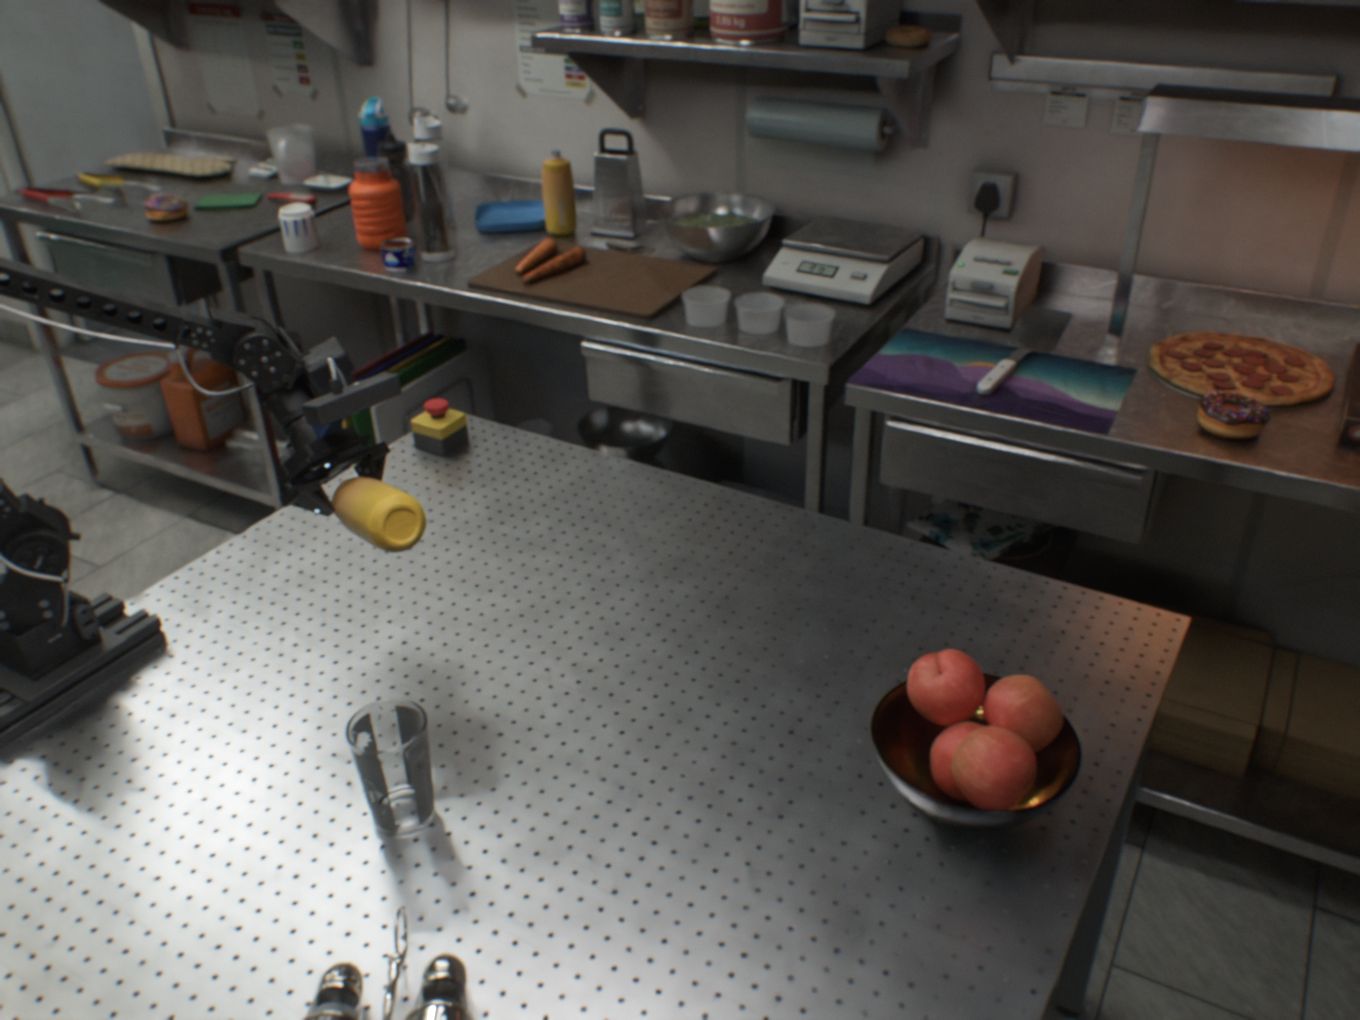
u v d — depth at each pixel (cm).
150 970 111.2
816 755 134.0
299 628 157.4
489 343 331.0
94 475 353.0
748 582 164.1
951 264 252.1
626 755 134.8
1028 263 221.2
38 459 373.3
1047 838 122.5
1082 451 187.6
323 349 145.2
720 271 248.3
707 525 177.4
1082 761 132.1
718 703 142.3
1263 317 221.4
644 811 127.2
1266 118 179.0
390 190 260.1
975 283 219.9
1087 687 143.0
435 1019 99.1
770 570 166.5
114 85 440.0
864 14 211.7
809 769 132.1
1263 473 174.9
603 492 186.7
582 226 277.4
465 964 110.9
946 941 111.8
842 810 126.6
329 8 290.8
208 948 113.2
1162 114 185.7
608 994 107.7
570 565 168.9
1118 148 224.5
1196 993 197.2
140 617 153.9
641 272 245.6
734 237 245.2
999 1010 105.3
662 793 129.4
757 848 122.8
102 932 115.1
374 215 260.9
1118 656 148.0
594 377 235.8
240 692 146.2
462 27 285.8
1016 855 120.6
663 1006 106.5
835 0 212.3
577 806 128.2
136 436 338.8
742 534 174.9
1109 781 129.3
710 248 247.0
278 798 130.2
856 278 230.0
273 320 278.7
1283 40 203.0
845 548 171.0
